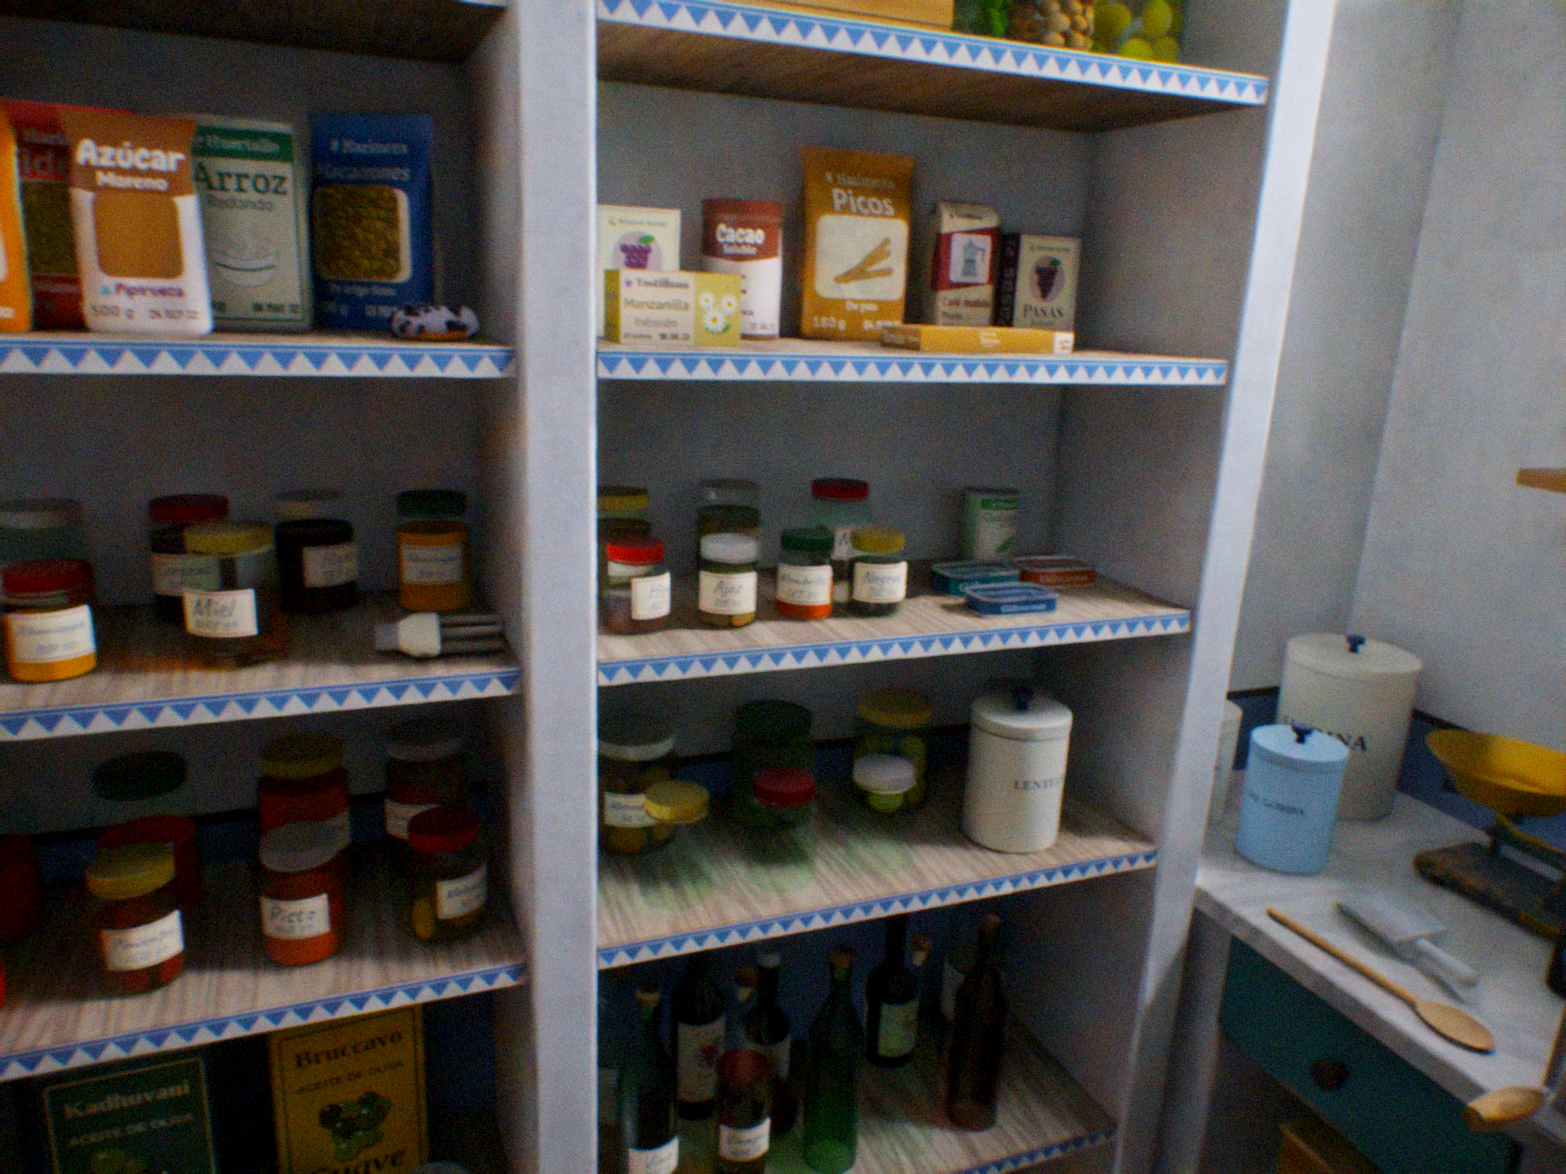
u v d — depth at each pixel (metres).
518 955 1.195
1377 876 1.610
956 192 1.487
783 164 1.393
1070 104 1.304
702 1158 1.515
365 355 0.976
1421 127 1.749
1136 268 1.468
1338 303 1.779
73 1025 1.057
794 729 1.457
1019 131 1.497
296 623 1.202
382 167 1.113
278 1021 1.105
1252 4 1.264
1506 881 1.540
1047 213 1.545
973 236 1.385
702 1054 1.550
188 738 1.308
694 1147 1.533
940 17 1.101
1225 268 1.325
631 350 1.061
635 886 1.340
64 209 0.986
